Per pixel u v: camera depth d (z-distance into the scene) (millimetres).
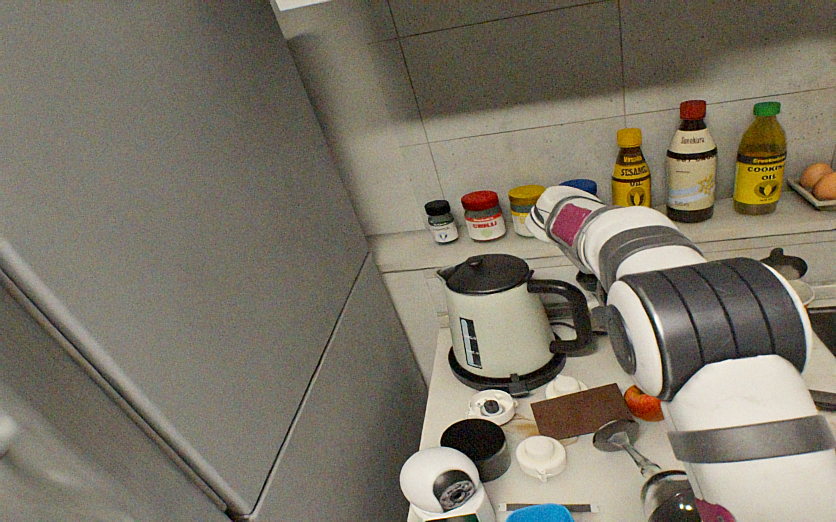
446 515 586
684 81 808
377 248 1006
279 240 599
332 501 624
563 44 793
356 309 798
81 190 345
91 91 365
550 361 843
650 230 292
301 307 626
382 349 885
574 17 767
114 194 372
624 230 300
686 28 761
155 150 420
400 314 1037
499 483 693
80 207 343
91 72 367
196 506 403
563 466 689
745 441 202
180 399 405
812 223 807
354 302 794
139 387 368
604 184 934
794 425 201
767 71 786
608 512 629
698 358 218
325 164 765
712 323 217
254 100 589
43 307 316
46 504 353
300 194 670
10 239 293
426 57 826
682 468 661
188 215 449
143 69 420
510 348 795
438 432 791
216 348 459
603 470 681
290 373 576
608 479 668
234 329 489
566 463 699
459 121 888
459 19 786
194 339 433
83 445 317
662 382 233
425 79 849
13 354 285
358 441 727
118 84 391
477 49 811
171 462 388
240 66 570
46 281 311
